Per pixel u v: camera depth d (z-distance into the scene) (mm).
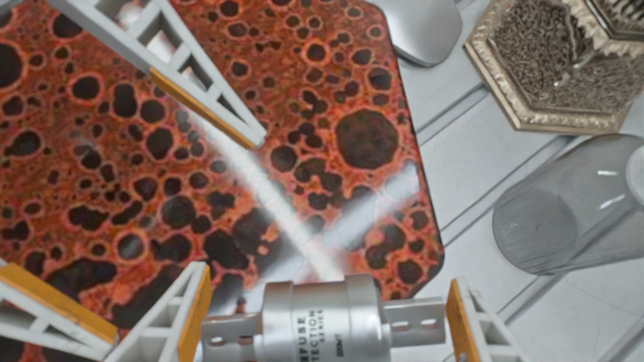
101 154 236
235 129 129
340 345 129
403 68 355
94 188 232
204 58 126
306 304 133
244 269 227
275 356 128
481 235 329
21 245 223
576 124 342
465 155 342
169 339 120
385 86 254
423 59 343
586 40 270
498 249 327
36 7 253
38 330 116
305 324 130
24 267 221
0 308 123
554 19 284
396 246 234
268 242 231
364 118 249
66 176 232
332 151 244
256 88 249
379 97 252
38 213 227
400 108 252
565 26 279
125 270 224
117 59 248
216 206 233
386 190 241
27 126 237
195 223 231
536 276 324
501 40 335
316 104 249
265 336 129
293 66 253
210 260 227
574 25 273
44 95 241
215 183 236
